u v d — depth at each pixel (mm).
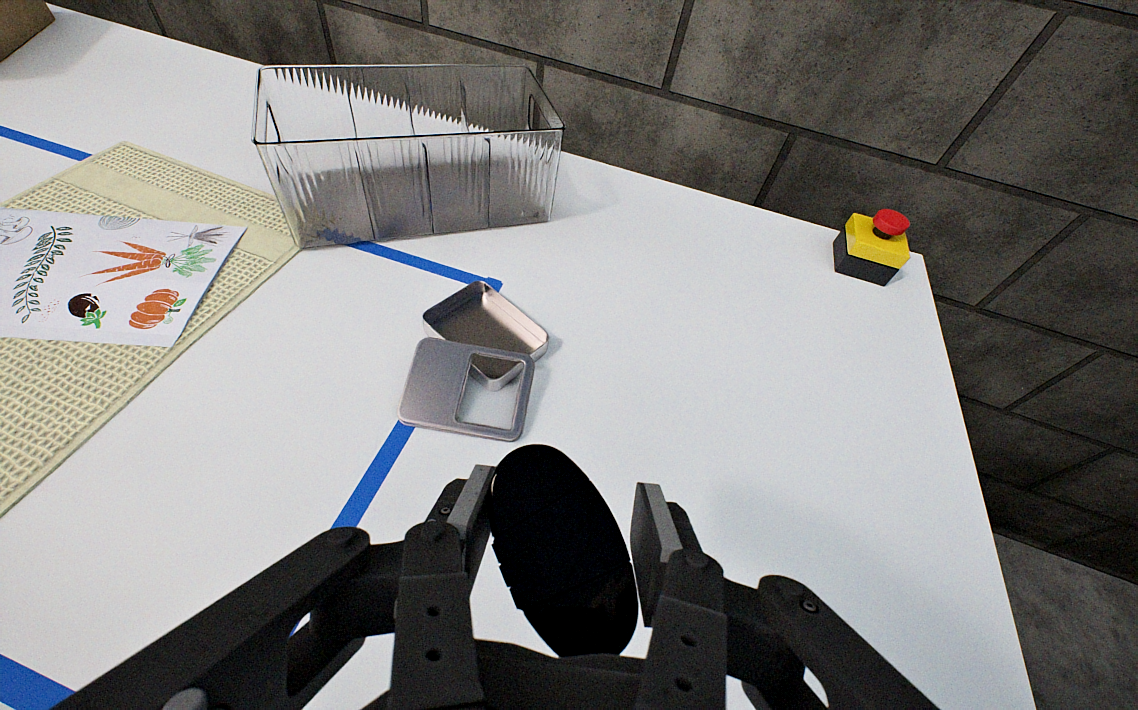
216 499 388
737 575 398
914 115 657
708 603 96
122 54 804
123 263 517
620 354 528
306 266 556
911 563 421
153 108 717
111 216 563
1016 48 576
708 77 709
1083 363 828
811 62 654
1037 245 721
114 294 491
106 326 469
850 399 526
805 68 661
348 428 438
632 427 473
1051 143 629
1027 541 1212
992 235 732
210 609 82
